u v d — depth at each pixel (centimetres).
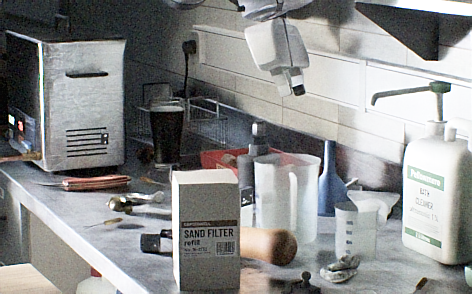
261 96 263.4
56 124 234.2
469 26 188.2
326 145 207.1
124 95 240.0
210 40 279.3
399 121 205.2
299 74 187.9
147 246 180.3
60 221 200.9
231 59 268.9
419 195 178.2
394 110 205.8
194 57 284.8
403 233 183.4
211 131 287.7
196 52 283.3
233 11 273.9
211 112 262.3
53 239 241.5
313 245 185.8
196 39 282.7
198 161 250.6
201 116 292.8
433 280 166.7
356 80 217.2
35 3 429.6
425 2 164.8
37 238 239.8
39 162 238.5
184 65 305.0
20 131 250.5
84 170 242.6
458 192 170.6
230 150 248.3
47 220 209.2
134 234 192.1
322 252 181.8
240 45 263.7
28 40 238.3
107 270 177.7
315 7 236.5
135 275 169.2
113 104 239.0
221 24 280.8
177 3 185.8
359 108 216.8
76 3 393.5
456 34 191.8
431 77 194.6
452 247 172.3
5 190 249.3
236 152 249.0
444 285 164.3
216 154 246.9
